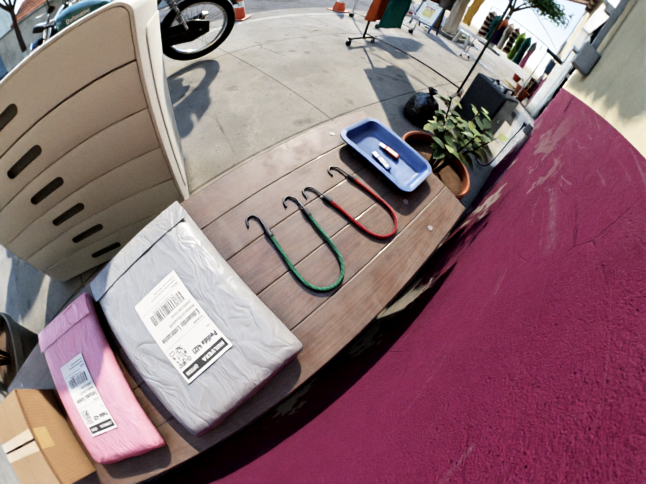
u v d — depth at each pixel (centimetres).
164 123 54.9
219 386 31.1
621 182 9.2
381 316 88.4
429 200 58.0
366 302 45.5
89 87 23.7
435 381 25.2
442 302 48.3
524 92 263.9
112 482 16.4
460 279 49.7
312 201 51.8
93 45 16.5
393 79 166.8
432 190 59.6
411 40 250.9
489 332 23.8
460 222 109.7
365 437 24.2
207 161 104.4
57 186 35.7
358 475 16.8
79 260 64.2
